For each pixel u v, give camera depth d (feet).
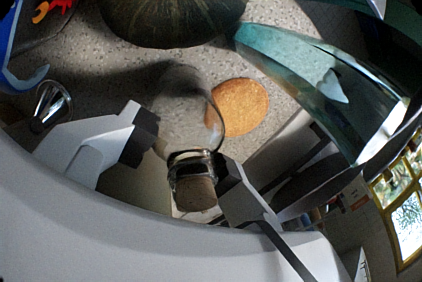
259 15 0.269
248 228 0.187
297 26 0.291
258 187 1.068
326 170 0.580
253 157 0.763
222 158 0.238
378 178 2.819
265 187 0.810
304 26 0.289
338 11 1.914
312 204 1.105
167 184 0.407
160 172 0.390
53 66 0.210
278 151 0.769
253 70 0.391
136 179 0.309
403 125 0.240
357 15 1.744
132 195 0.279
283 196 0.718
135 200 0.276
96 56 0.256
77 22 0.166
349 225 3.096
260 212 0.202
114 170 0.293
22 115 0.234
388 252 1.452
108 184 0.266
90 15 0.171
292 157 0.856
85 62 0.254
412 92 1.436
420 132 1.396
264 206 0.203
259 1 0.238
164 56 0.316
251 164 0.803
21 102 0.203
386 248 1.595
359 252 1.949
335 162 0.584
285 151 0.785
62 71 0.236
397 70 1.869
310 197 1.117
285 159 0.852
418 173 1.384
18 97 0.183
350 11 1.777
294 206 1.126
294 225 1.552
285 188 0.739
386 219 2.093
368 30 1.851
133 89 0.358
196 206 0.169
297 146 0.778
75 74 0.262
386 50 2.016
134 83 0.346
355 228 2.876
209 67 0.364
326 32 2.509
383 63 2.390
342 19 2.080
